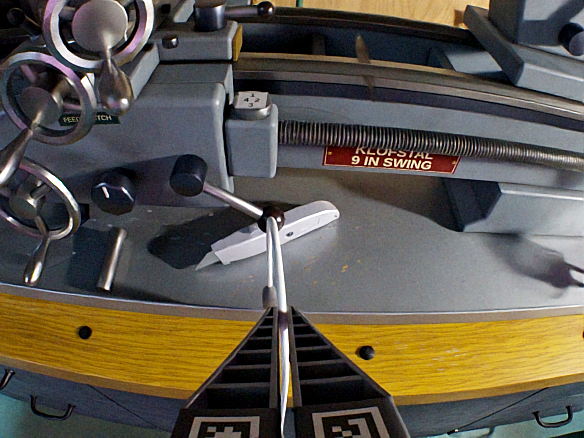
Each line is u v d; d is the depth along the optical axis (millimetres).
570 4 235
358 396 95
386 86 273
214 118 233
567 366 305
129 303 311
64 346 301
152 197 290
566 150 295
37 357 290
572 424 944
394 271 371
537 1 237
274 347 118
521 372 304
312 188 438
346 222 408
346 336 329
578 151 316
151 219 398
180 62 265
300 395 87
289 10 342
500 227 395
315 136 285
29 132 193
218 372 101
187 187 252
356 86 276
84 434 891
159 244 378
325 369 105
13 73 166
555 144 312
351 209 420
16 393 712
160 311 320
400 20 345
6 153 173
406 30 347
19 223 271
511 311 318
